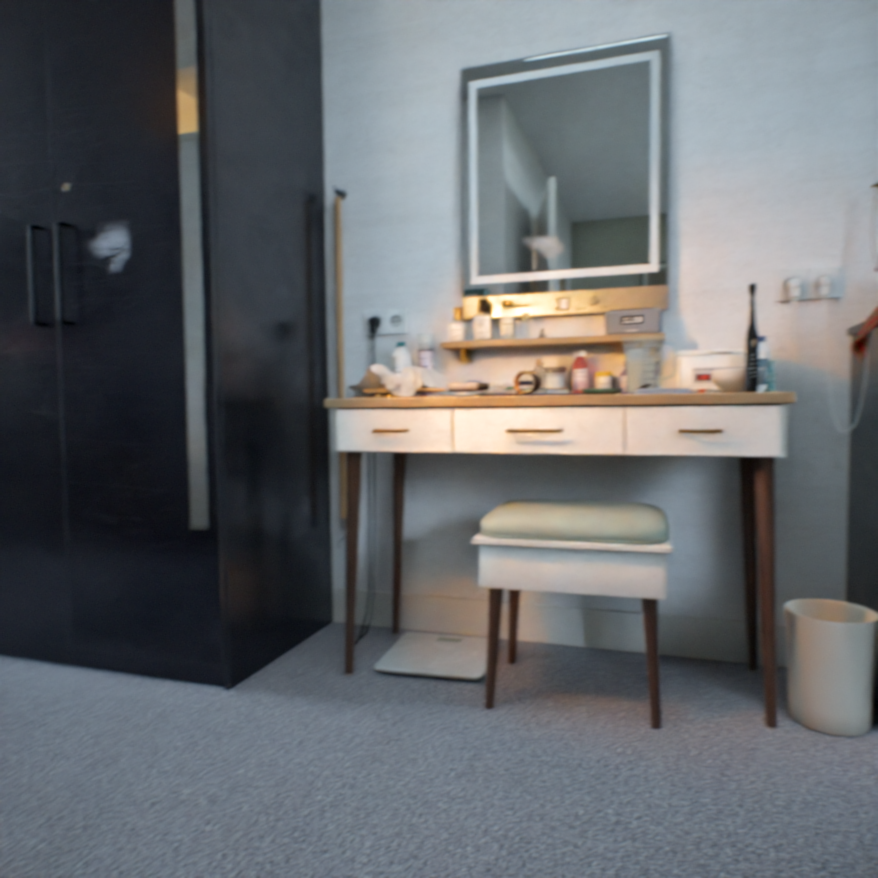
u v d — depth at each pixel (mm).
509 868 1073
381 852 1114
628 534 1491
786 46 1802
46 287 1852
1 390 1924
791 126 1808
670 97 1898
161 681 1821
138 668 1857
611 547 1496
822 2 1771
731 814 1206
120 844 1142
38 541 1909
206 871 1073
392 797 1270
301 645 2083
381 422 1736
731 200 1863
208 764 1395
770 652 1507
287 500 2020
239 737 1507
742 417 1468
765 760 1387
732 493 1901
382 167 2179
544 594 2085
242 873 1068
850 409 1775
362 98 2188
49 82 1815
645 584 1501
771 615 1504
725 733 1501
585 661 1929
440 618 2184
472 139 2042
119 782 1331
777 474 1863
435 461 2174
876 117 1746
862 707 1475
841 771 1342
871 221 1762
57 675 1869
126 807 1248
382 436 1737
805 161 1802
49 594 1907
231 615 1762
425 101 2122
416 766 1378
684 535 1947
